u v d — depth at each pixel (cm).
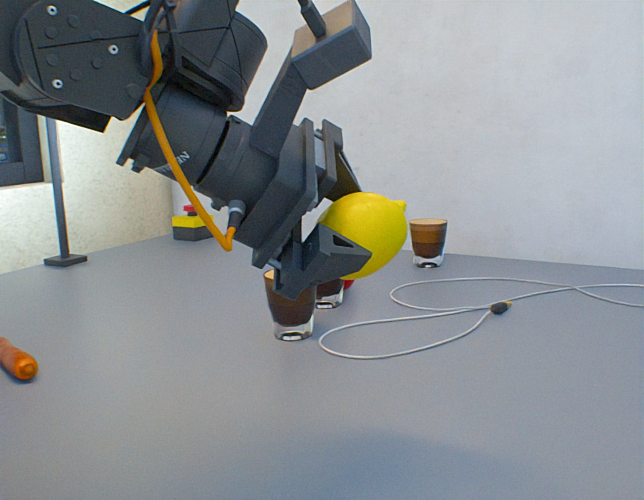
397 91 134.4
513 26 119.9
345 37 35.4
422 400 62.3
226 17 40.2
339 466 51.0
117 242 159.8
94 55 34.8
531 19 117.9
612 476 48.1
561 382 65.5
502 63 122.2
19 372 68.3
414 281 106.7
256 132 40.6
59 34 33.4
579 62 115.1
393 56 133.4
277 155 41.8
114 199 157.9
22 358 69.0
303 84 38.1
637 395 61.8
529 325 83.2
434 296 97.6
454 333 81.0
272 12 146.8
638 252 115.8
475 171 128.8
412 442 54.4
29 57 32.6
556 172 120.8
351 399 62.9
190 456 53.2
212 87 40.9
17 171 142.9
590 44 113.5
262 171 41.4
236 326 86.2
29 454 53.9
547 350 74.4
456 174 131.0
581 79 115.4
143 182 165.3
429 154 133.3
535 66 119.2
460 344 77.1
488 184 127.9
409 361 72.2
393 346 77.0
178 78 41.2
